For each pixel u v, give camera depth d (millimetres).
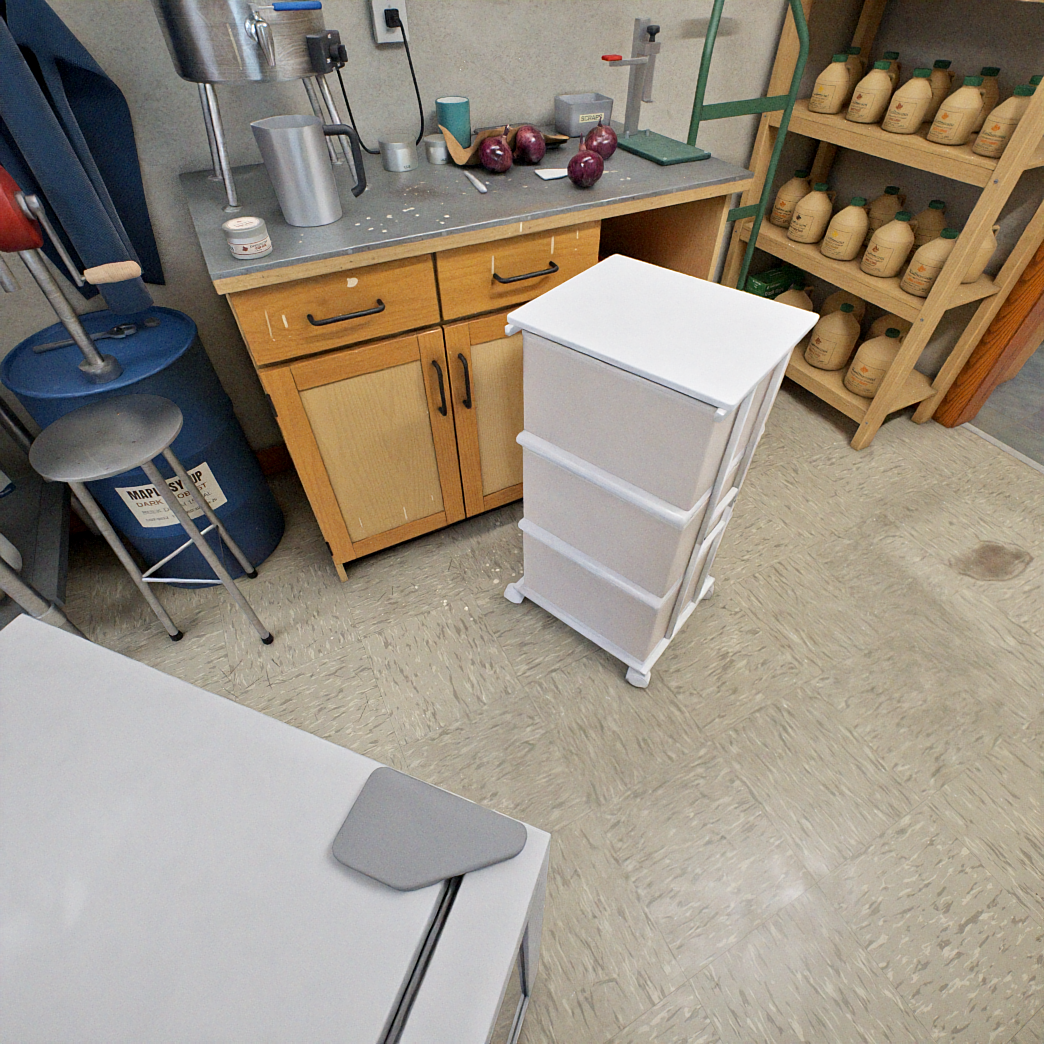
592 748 1223
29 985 288
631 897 1034
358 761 367
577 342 858
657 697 1304
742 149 1890
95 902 313
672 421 843
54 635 432
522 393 1379
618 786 1169
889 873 1059
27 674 410
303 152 938
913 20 1695
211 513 1336
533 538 1279
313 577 1547
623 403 884
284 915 309
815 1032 906
